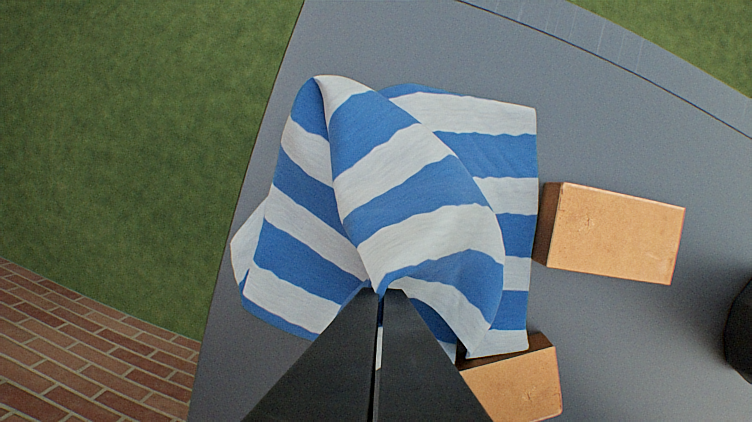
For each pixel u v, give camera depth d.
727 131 0.230
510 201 0.236
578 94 0.232
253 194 0.242
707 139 0.231
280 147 0.216
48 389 0.712
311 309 0.237
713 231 0.237
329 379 0.068
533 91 0.232
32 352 0.802
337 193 0.184
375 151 0.183
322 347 0.083
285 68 0.234
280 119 0.237
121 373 0.889
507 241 0.240
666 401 0.249
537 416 0.225
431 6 0.229
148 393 0.858
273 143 0.239
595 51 0.232
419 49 0.232
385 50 0.232
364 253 0.144
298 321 0.235
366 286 0.148
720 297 0.241
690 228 0.237
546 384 0.223
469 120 0.223
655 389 0.249
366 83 0.234
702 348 0.245
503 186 0.233
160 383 0.916
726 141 0.231
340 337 0.090
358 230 0.159
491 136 0.229
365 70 0.234
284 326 0.236
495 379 0.223
